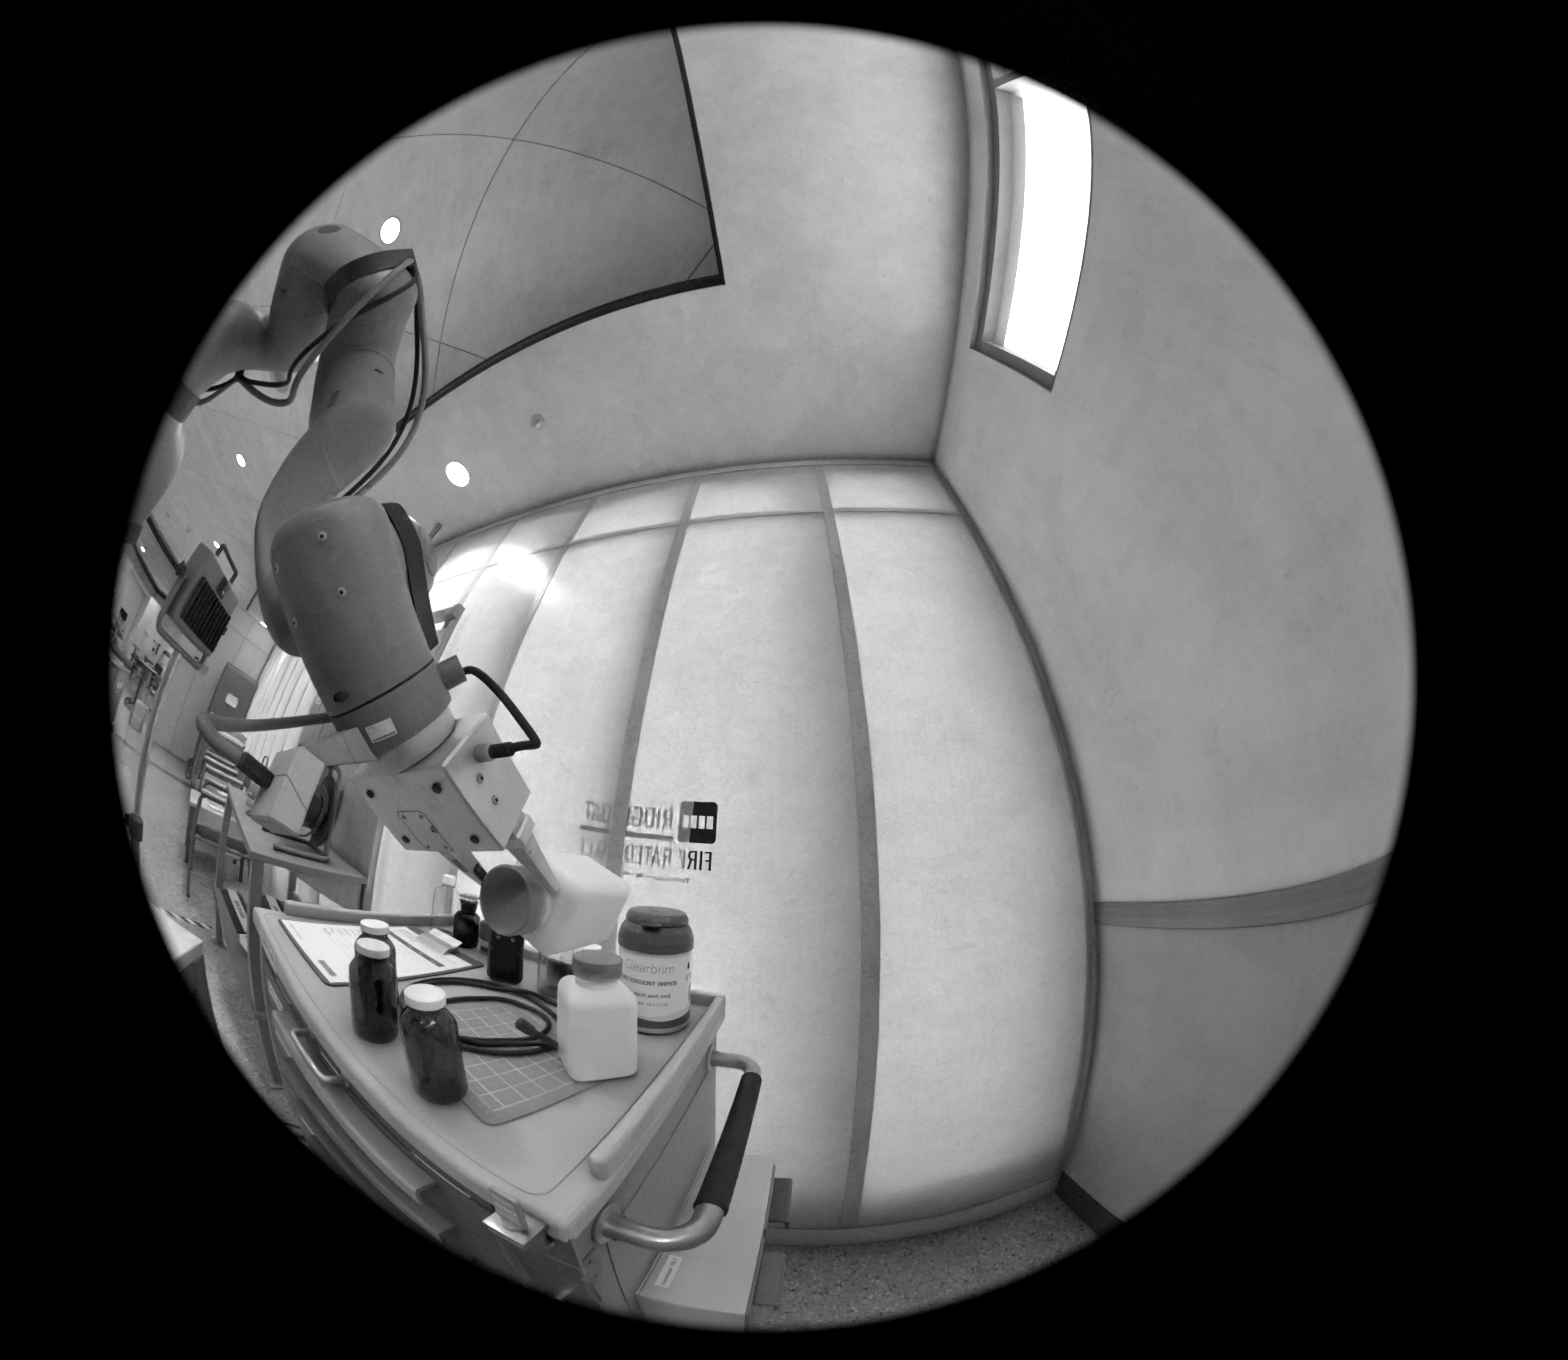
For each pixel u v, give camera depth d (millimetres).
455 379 1128
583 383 1075
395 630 117
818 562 1098
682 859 701
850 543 1132
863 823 696
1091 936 459
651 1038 304
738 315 888
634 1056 226
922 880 619
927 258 608
